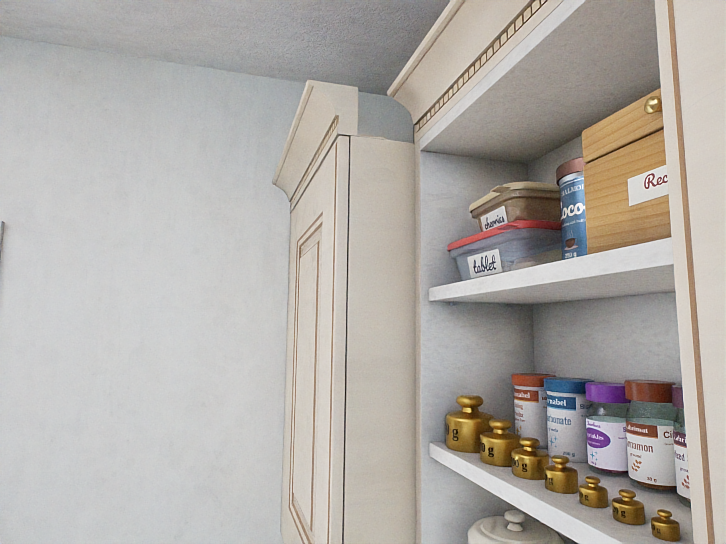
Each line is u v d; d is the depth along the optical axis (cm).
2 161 101.3
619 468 50.5
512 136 65.6
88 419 100.0
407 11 94.8
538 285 45.8
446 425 63.1
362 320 67.4
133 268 105.9
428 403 66.7
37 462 96.6
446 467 66.3
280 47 107.2
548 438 59.3
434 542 64.6
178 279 108.2
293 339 100.7
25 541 94.5
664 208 35.3
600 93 53.8
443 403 67.3
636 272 35.8
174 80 113.3
